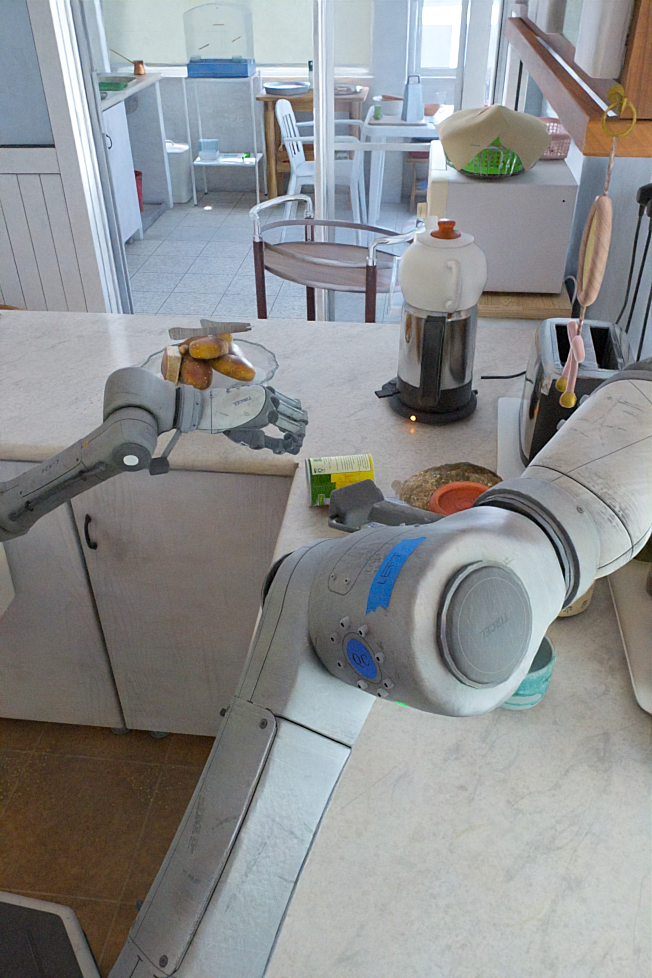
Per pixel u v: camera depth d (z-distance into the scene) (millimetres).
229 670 1701
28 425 1449
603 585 1079
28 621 1683
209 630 1636
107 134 4458
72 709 1844
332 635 327
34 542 1546
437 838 781
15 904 1373
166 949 321
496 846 774
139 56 5597
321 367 1629
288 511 1227
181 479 1415
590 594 1019
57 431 1431
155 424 1015
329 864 761
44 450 1390
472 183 1879
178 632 1650
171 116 5843
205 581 1555
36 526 1521
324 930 710
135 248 5031
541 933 706
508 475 1278
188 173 5836
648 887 739
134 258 4876
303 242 3081
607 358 1298
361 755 861
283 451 1126
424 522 399
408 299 1337
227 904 329
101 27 5538
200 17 5413
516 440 1365
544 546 332
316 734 355
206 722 1816
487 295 2038
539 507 350
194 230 5322
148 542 1513
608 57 521
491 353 1674
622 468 375
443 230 1292
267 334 1766
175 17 5431
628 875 748
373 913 722
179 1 5372
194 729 1836
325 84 3210
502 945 698
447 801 814
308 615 348
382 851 771
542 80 753
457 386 1403
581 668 959
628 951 693
